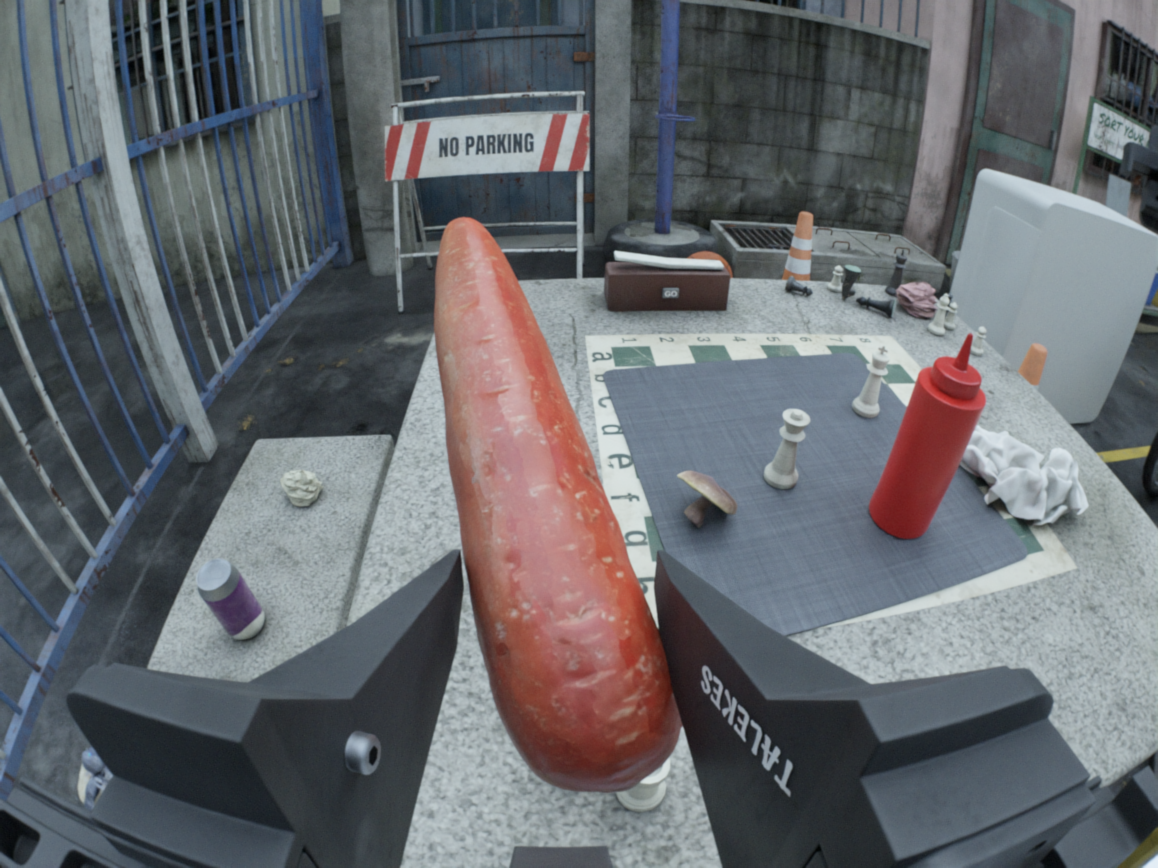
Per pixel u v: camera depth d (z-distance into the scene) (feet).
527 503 0.372
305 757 0.172
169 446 4.663
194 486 4.969
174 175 8.447
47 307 2.916
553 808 0.897
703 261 2.493
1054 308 4.673
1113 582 1.182
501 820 0.873
